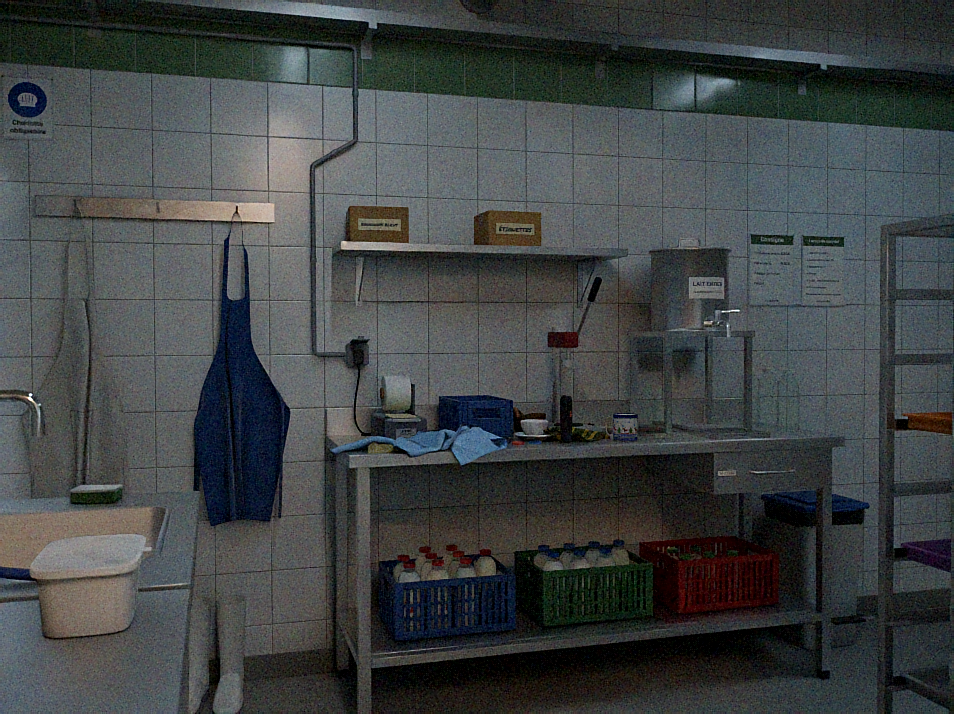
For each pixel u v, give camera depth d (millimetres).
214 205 3280
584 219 3696
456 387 3562
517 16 3597
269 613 3383
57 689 949
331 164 3409
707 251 3435
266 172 3344
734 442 3184
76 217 3169
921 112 4138
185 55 3255
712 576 3343
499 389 3611
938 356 2135
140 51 3213
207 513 3313
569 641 3060
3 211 3105
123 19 3195
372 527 3483
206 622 3163
